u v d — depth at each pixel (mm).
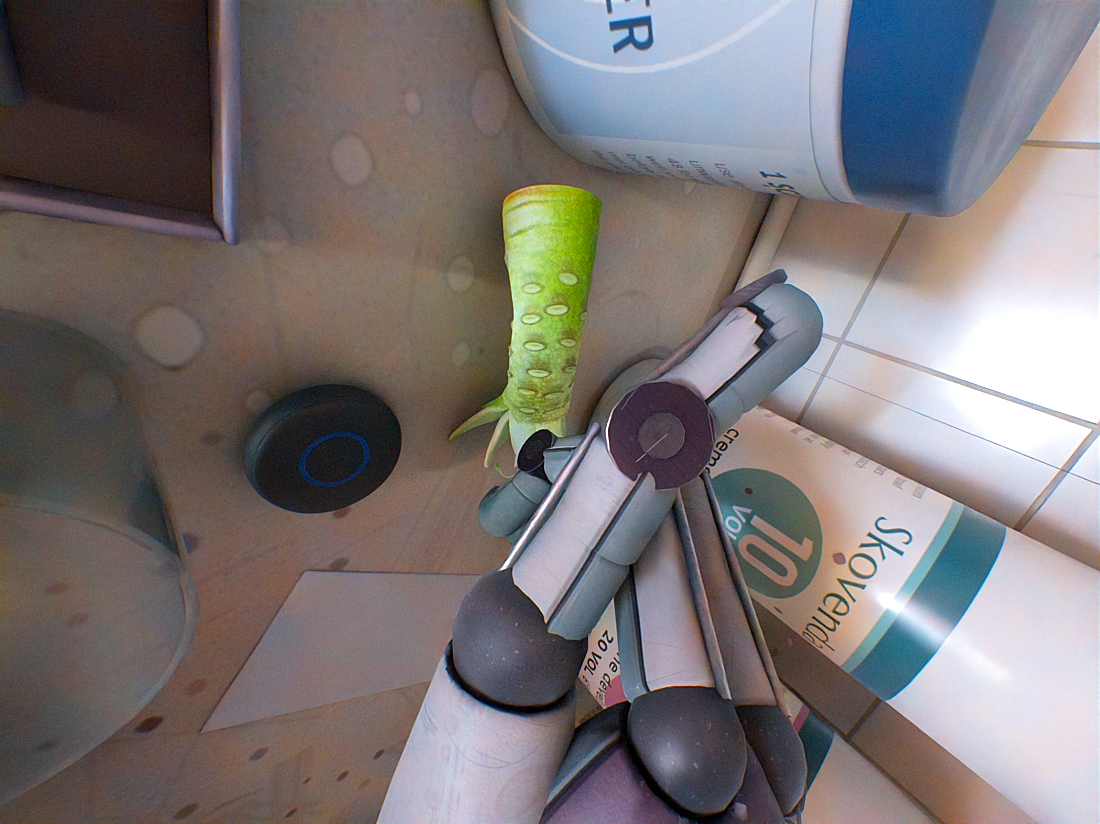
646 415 63
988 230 205
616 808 55
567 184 162
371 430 137
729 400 64
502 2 113
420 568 204
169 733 155
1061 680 119
